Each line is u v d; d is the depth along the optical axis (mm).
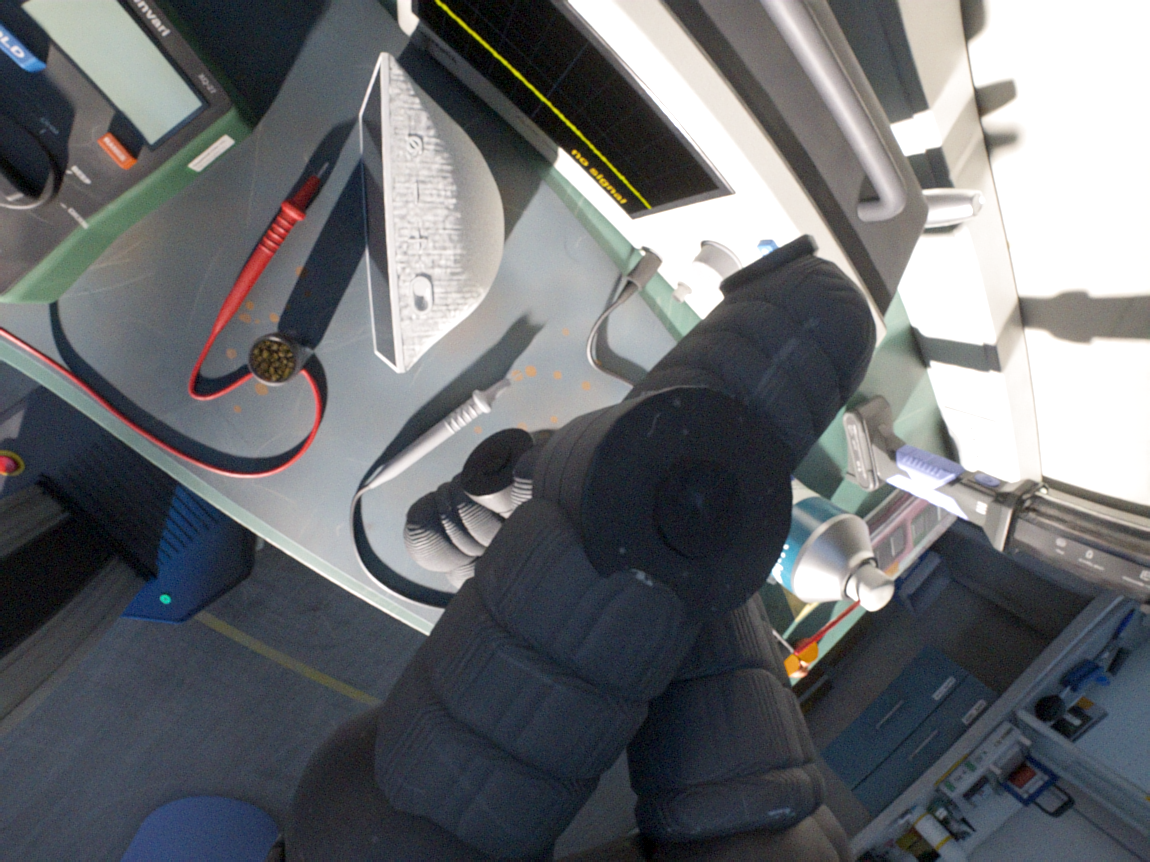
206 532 773
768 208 177
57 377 237
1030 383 393
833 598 263
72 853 1199
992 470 470
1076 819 1176
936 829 1037
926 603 1605
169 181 206
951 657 1643
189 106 189
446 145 198
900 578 1568
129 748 1131
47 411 622
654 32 139
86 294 227
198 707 1153
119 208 198
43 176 179
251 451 290
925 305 388
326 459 307
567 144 236
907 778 1123
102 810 1177
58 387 239
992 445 441
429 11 189
